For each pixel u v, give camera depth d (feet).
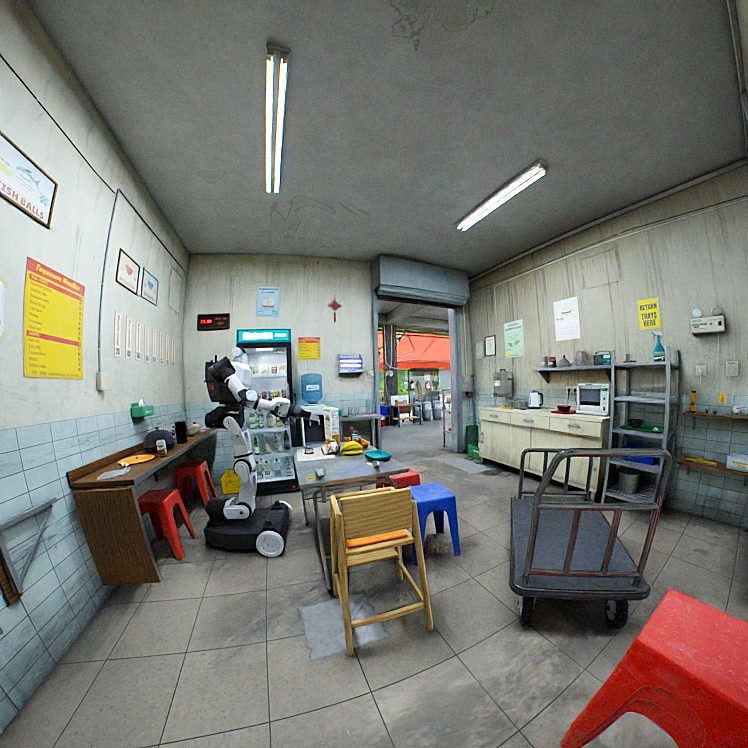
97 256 3.250
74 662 1.699
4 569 1.372
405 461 13.313
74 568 2.413
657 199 4.973
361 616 3.738
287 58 2.368
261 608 3.684
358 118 3.933
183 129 3.207
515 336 11.512
